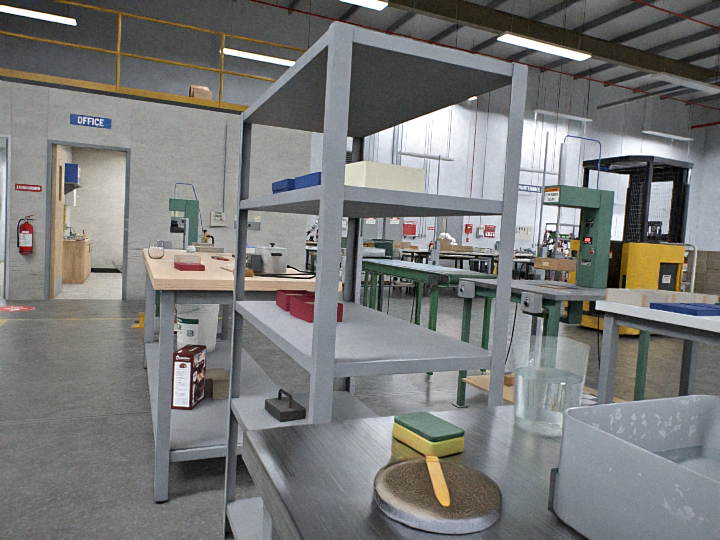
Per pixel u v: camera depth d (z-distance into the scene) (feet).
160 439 6.748
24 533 6.025
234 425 6.195
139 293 24.535
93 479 7.373
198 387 8.781
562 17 46.655
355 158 6.533
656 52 51.946
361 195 3.391
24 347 14.543
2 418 9.385
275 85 4.588
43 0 40.391
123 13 23.409
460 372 11.548
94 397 10.783
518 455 2.503
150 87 43.849
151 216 24.476
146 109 24.030
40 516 6.385
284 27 47.866
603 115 64.063
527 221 60.722
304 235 27.499
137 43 43.201
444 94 4.340
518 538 1.795
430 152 54.841
